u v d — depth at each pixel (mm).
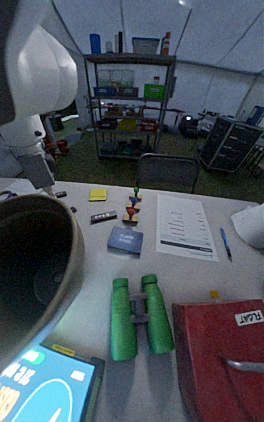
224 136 1582
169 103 3713
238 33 1870
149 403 147
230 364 123
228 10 1637
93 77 3336
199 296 261
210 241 365
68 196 494
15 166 1686
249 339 151
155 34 2090
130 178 1841
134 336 186
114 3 1646
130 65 3016
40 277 270
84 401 119
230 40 1984
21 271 240
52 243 289
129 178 1841
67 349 181
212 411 113
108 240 346
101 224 402
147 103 3810
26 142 183
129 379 164
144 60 1295
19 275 233
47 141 2095
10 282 208
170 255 334
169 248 348
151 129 1770
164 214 440
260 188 1845
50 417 107
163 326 190
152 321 199
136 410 143
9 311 167
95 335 209
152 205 472
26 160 202
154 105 3830
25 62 75
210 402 116
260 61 2319
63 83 123
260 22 1746
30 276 259
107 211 443
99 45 1092
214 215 445
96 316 233
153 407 145
